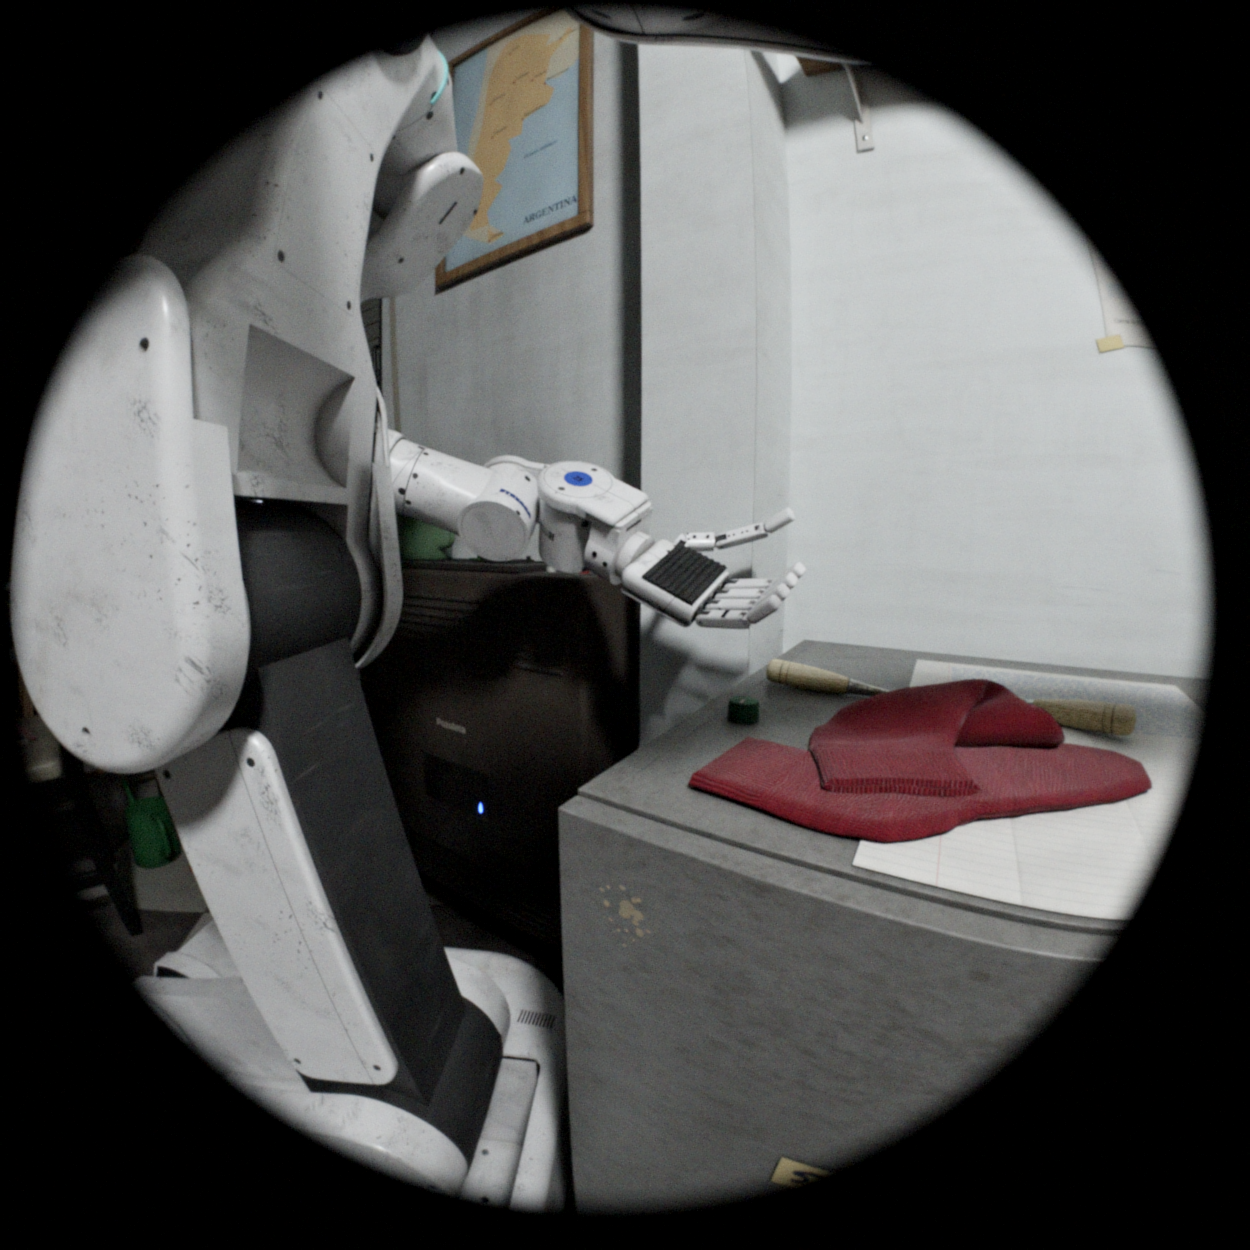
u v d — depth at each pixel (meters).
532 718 0.814
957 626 0.624
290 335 0.282
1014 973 0.165
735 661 0.636
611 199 0.814
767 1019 0.225
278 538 0.307
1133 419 0.487
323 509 0.376
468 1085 0.361
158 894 1.170
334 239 0.302
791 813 0.259
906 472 0.636
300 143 0.246
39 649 0.226
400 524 0.983
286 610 0.297
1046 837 0.227
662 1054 0.262
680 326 0.624
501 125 0.913
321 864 0.298
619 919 0.267
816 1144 0.215
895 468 0.643
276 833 0.288
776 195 0.618
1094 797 0.246
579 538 0.540
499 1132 0.507
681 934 0.246
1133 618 0.513
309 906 0.294
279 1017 0.311
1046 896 0.185
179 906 1.140
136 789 1.710
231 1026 0.464
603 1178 0.308
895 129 0.571
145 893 1.163
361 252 0.333
